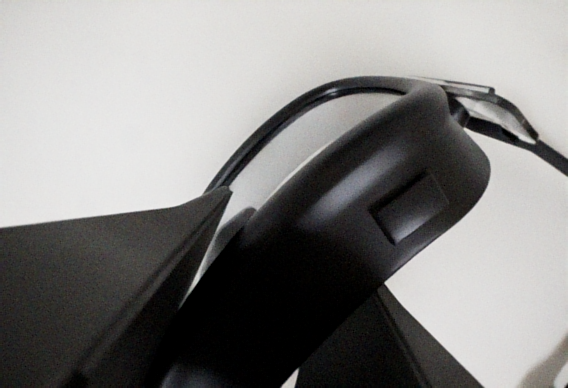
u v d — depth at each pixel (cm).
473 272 13.8
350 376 6.2
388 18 12.0
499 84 12.3
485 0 11.7
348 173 6.1
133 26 12.3
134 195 13.6
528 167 12.9
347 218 6.3
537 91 12.3
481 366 14.7
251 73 12.6
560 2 11.4
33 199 13.8
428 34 12.0
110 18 12.2
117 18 12.2
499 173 13.0
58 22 12.3
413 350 5.2
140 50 12.5
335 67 12.4
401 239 6.2
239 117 12.9
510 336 14.4
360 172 6.2
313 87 12.6
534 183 13.0
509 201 13.2
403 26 12.0
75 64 12.6
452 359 5.4
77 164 13.4
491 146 12.8
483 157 7.3
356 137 6.2
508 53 12.0
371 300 6.8
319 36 12.2
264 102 12.8
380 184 6.3
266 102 12.7
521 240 13.5
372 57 12.3
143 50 12.5
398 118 6.2
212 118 12.9
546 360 14.7
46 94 12.9
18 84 12.8
